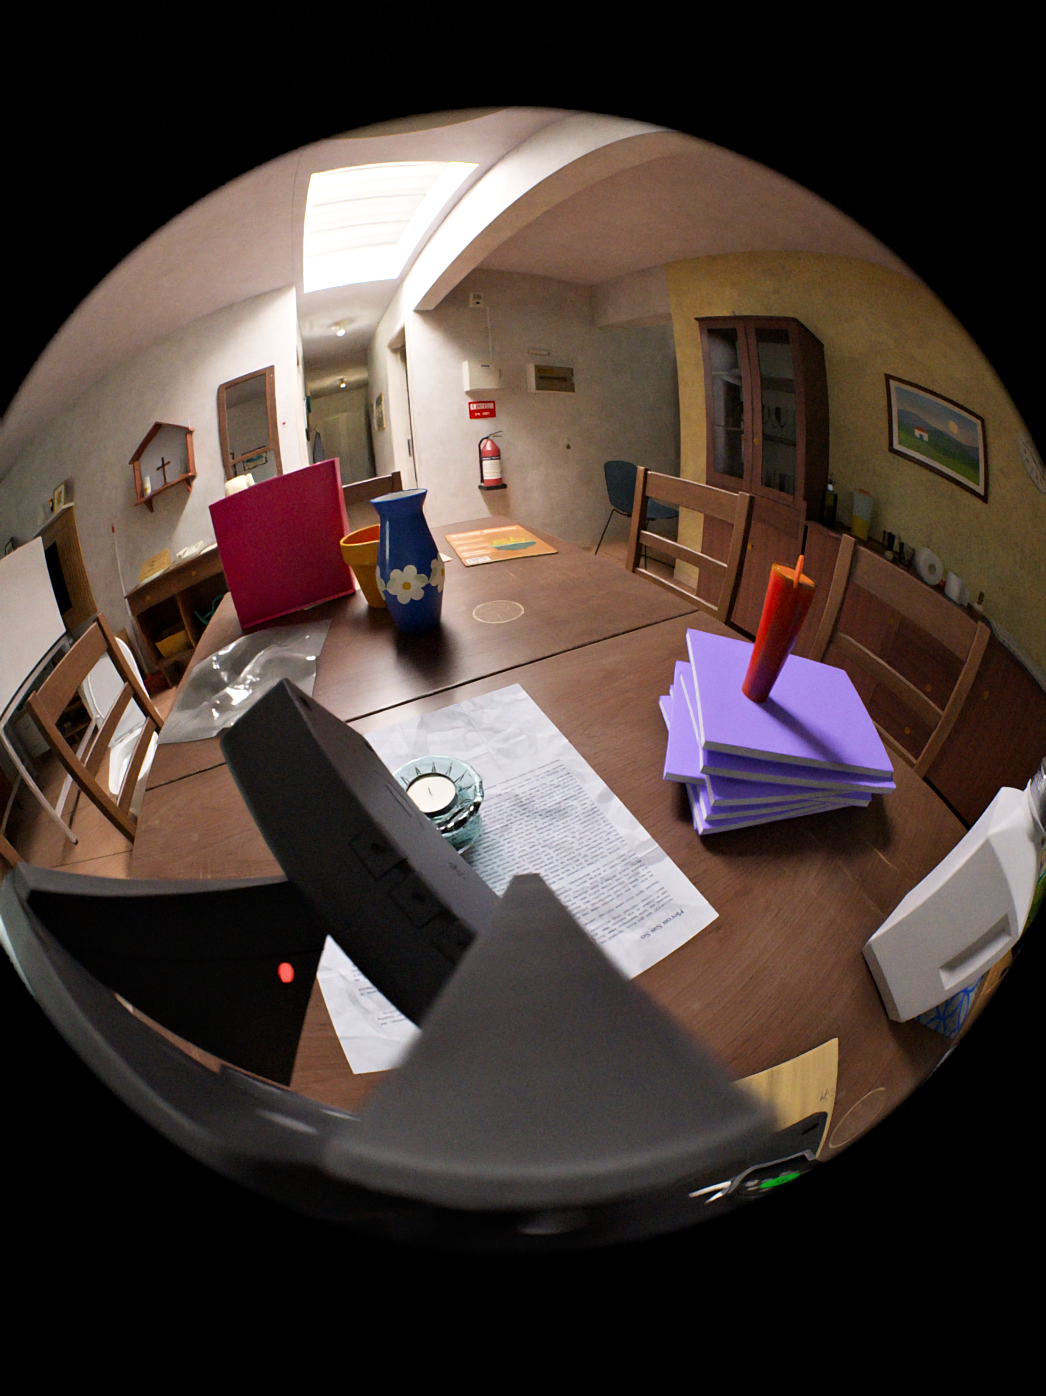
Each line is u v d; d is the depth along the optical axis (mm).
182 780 344
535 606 634
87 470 924
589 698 442
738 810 269
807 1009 128
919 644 814
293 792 85
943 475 563
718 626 563
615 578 720
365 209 657
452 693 463
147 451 1221
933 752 369
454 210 666
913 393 471
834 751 244
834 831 251
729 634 542
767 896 223
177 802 315
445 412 2203
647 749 373
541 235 1020
